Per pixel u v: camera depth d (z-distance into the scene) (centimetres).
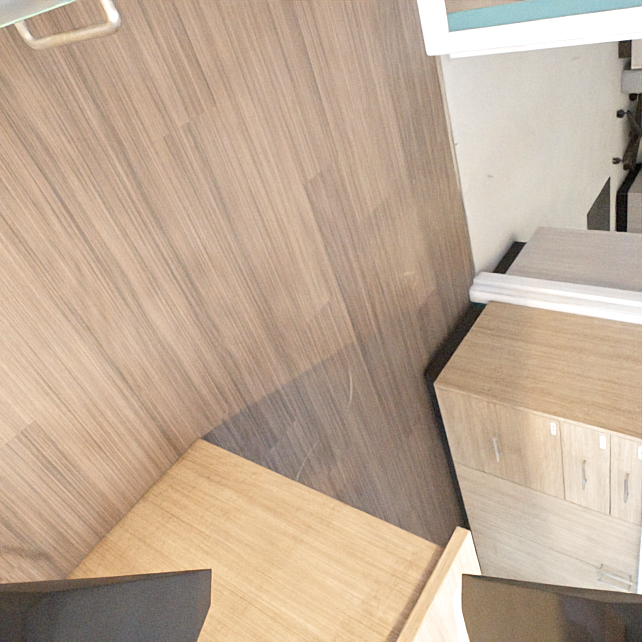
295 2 146.3
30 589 9.1
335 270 179.0
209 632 104.1
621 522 216.0
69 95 105.7
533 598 11.1
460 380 223.4
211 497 128.9
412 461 245.1
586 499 218.9
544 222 327.4
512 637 12.0
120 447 127.5
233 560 114.6
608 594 10.1
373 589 102.3
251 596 107.5
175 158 126.0
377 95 180.8
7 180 99.8
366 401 207.0
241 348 152.2
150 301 127.2
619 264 250.2
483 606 13.6
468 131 234.0
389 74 183.9
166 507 130.1
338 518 115.8
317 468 189.7
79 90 107.0
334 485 199.7
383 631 96.2
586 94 348.4
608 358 212.3
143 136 119.0
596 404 197.4
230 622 104.5
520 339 232.5
